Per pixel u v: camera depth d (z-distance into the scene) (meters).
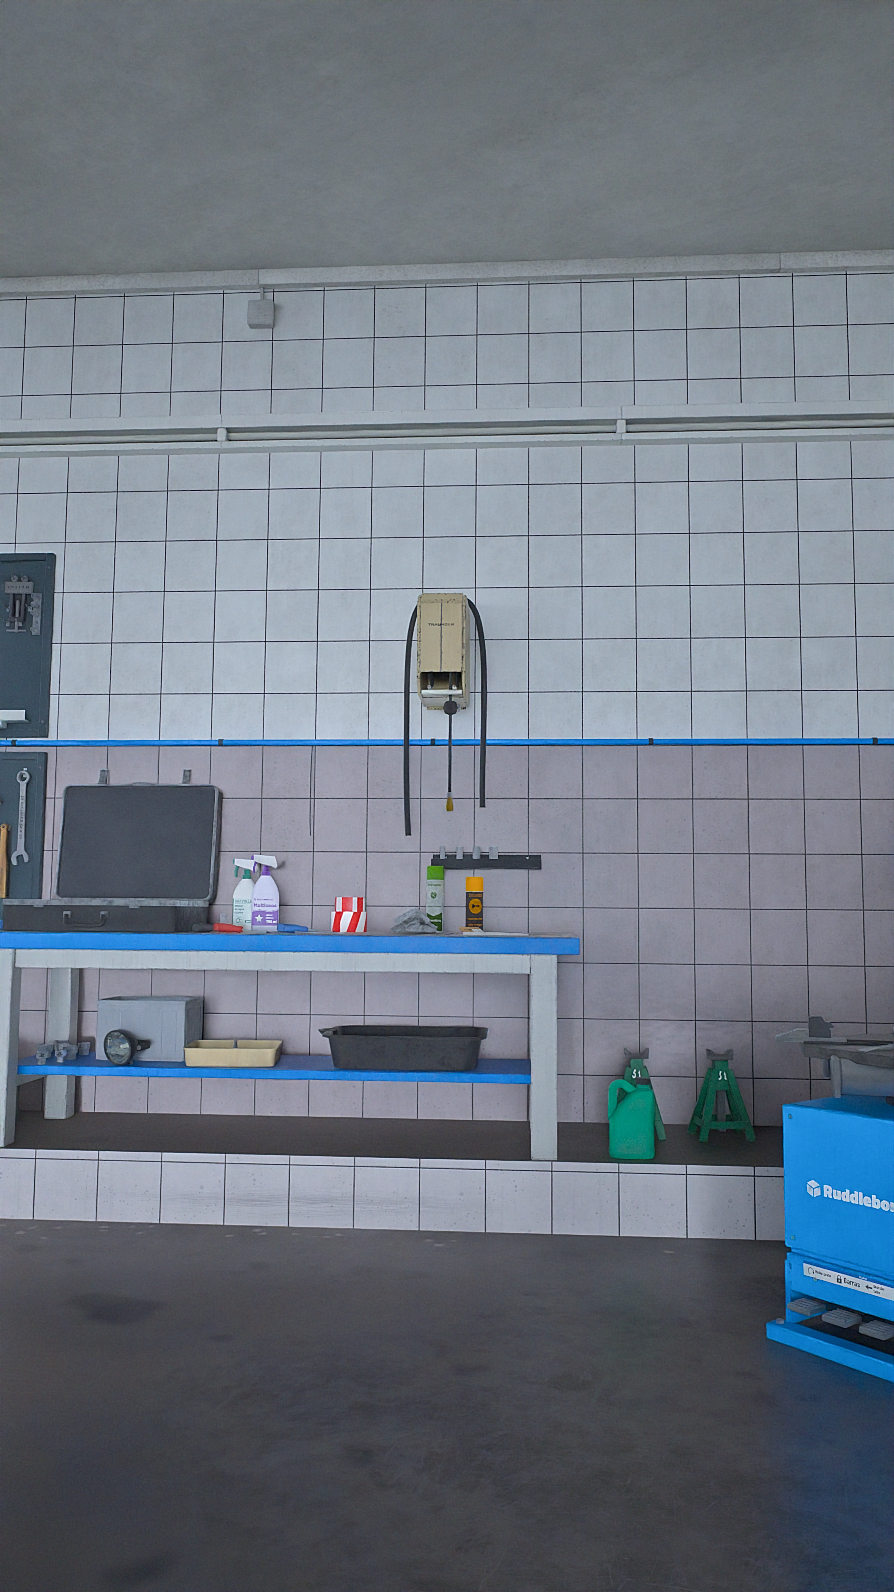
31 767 4.426
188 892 4.225
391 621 4.398
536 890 4.259
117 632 4.471
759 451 4.360
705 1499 1.908
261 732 4.391
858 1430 2.169
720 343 4.412
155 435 4.491
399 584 4.409
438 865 4.209
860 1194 2.524
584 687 4.320
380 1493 1.919
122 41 3.351
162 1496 1.903
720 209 4.125
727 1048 4.156
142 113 3.653
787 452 4.352
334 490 4.464
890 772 4.210
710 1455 2.064
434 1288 2.966
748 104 3.589
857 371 4.364
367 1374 2.412
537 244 4.351
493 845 4.287
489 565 4.392
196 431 4.498
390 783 4.337
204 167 3.916
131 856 4.269
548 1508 1.875
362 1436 2.127
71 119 3.684
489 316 4.488
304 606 4.428
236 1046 3.817
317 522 4.457
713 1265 3.180
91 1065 3.783
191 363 4.557
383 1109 4.221
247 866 4.241
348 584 4.424
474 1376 2.406
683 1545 1.769
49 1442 2.092
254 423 4.449
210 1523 1.821
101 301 4.610
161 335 4.577
